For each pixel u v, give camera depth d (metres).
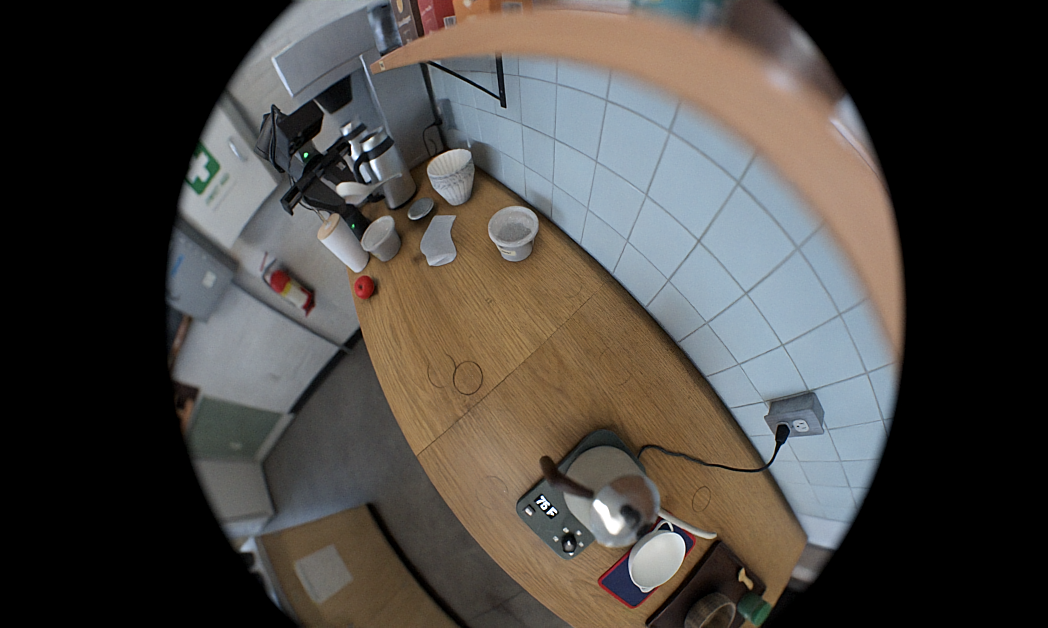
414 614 0.461
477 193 0.645
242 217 0.309
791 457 0.216
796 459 0.202
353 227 0.558
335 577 0.330
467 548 0.885
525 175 0.534
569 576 0.262
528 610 0.692
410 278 0.525
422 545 0.863
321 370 1.207
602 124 0.276
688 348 0.414
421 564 0.799
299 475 0.905
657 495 0.202
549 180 0.475
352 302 1.184
